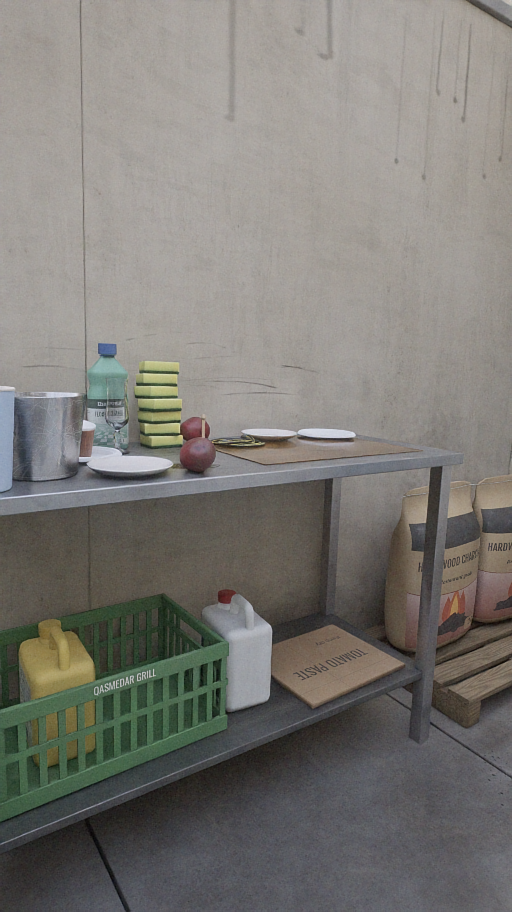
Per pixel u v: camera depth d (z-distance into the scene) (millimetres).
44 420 990
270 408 1786
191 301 1583
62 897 1140
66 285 1393
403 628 1918
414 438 2181
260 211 1662
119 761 1172
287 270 1745
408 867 1234
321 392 1891
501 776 1519
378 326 1990
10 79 1263
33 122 1301
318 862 1239
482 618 2166
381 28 1807
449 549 1914
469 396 2329
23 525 1421
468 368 2299
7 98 1265
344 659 1643
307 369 1845
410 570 1880
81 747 1120
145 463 1169
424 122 1968
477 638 2095
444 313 2170
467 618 2041
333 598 1964
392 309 2016
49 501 930
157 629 1555
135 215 1461
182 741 1259
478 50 2062
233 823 1337
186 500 1668
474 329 2284
